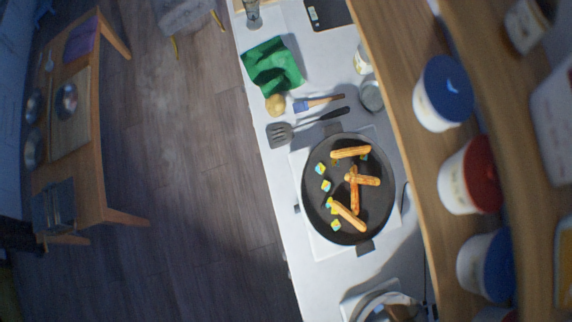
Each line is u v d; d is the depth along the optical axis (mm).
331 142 1039
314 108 1132
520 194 288
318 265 1025
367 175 1018
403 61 658
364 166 1024
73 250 1779
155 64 2050
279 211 1061
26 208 1826
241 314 1731
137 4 2171
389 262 1024
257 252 1806
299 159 1042
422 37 672
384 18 681
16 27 1722
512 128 305
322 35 1192
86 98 1314
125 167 1904
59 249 1774
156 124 1961
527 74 322
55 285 1711
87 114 1297
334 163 1016
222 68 2034
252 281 1772
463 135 625
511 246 446
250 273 1781
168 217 1842
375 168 1023
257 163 1909
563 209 282
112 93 2012
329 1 1206
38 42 2169
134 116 1974
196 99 1992
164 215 1845
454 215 590
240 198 1868
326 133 1016
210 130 1950
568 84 202
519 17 270
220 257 1799
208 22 2111
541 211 283
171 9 1644
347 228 985
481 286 452
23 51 1961
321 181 1015
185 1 1653
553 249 268
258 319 1726
